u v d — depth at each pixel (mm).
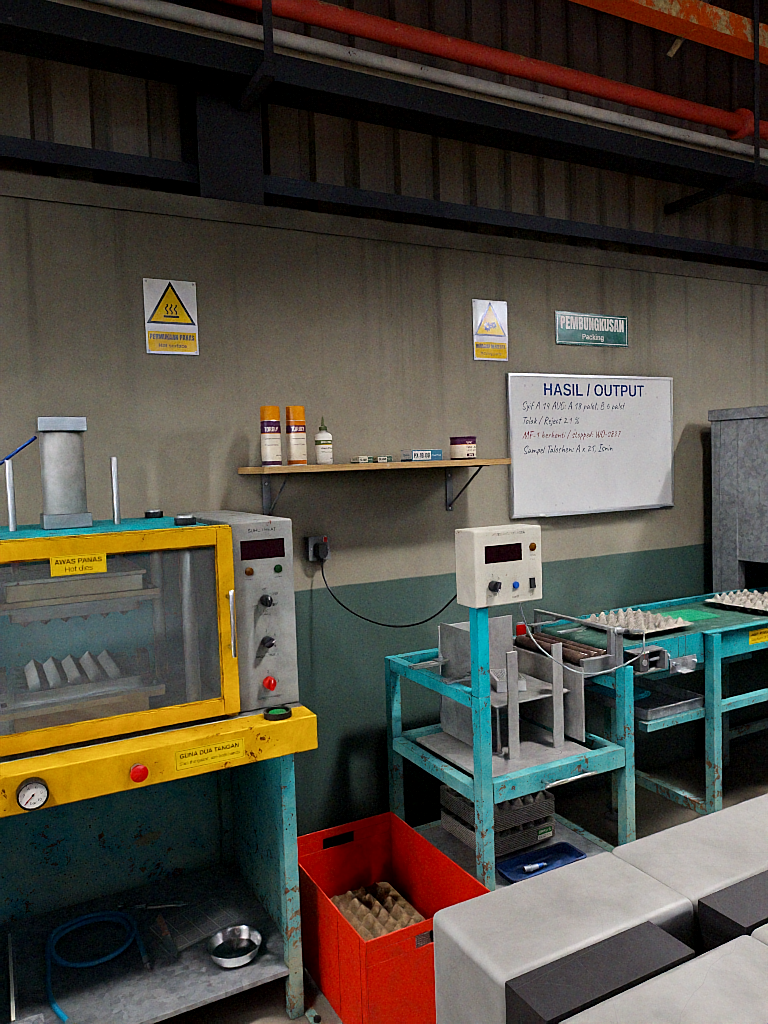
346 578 2874
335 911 2058
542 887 236
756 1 3423
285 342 2728
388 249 2906
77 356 2408
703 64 4048
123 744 1816
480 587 2175
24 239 2326
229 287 2626
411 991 1974
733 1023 178
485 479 3154
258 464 2698
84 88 2619
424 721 3059
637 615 2919
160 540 1869
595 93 3209
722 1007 183
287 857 2070
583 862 250
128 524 2114
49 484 2019
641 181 3833
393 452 2948
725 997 186
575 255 3326
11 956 2123
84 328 2415
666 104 3370
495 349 3148
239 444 2663
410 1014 1976
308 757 2829
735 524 3526
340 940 2039
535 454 3252
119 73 2430
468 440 2882
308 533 2796
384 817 2603
